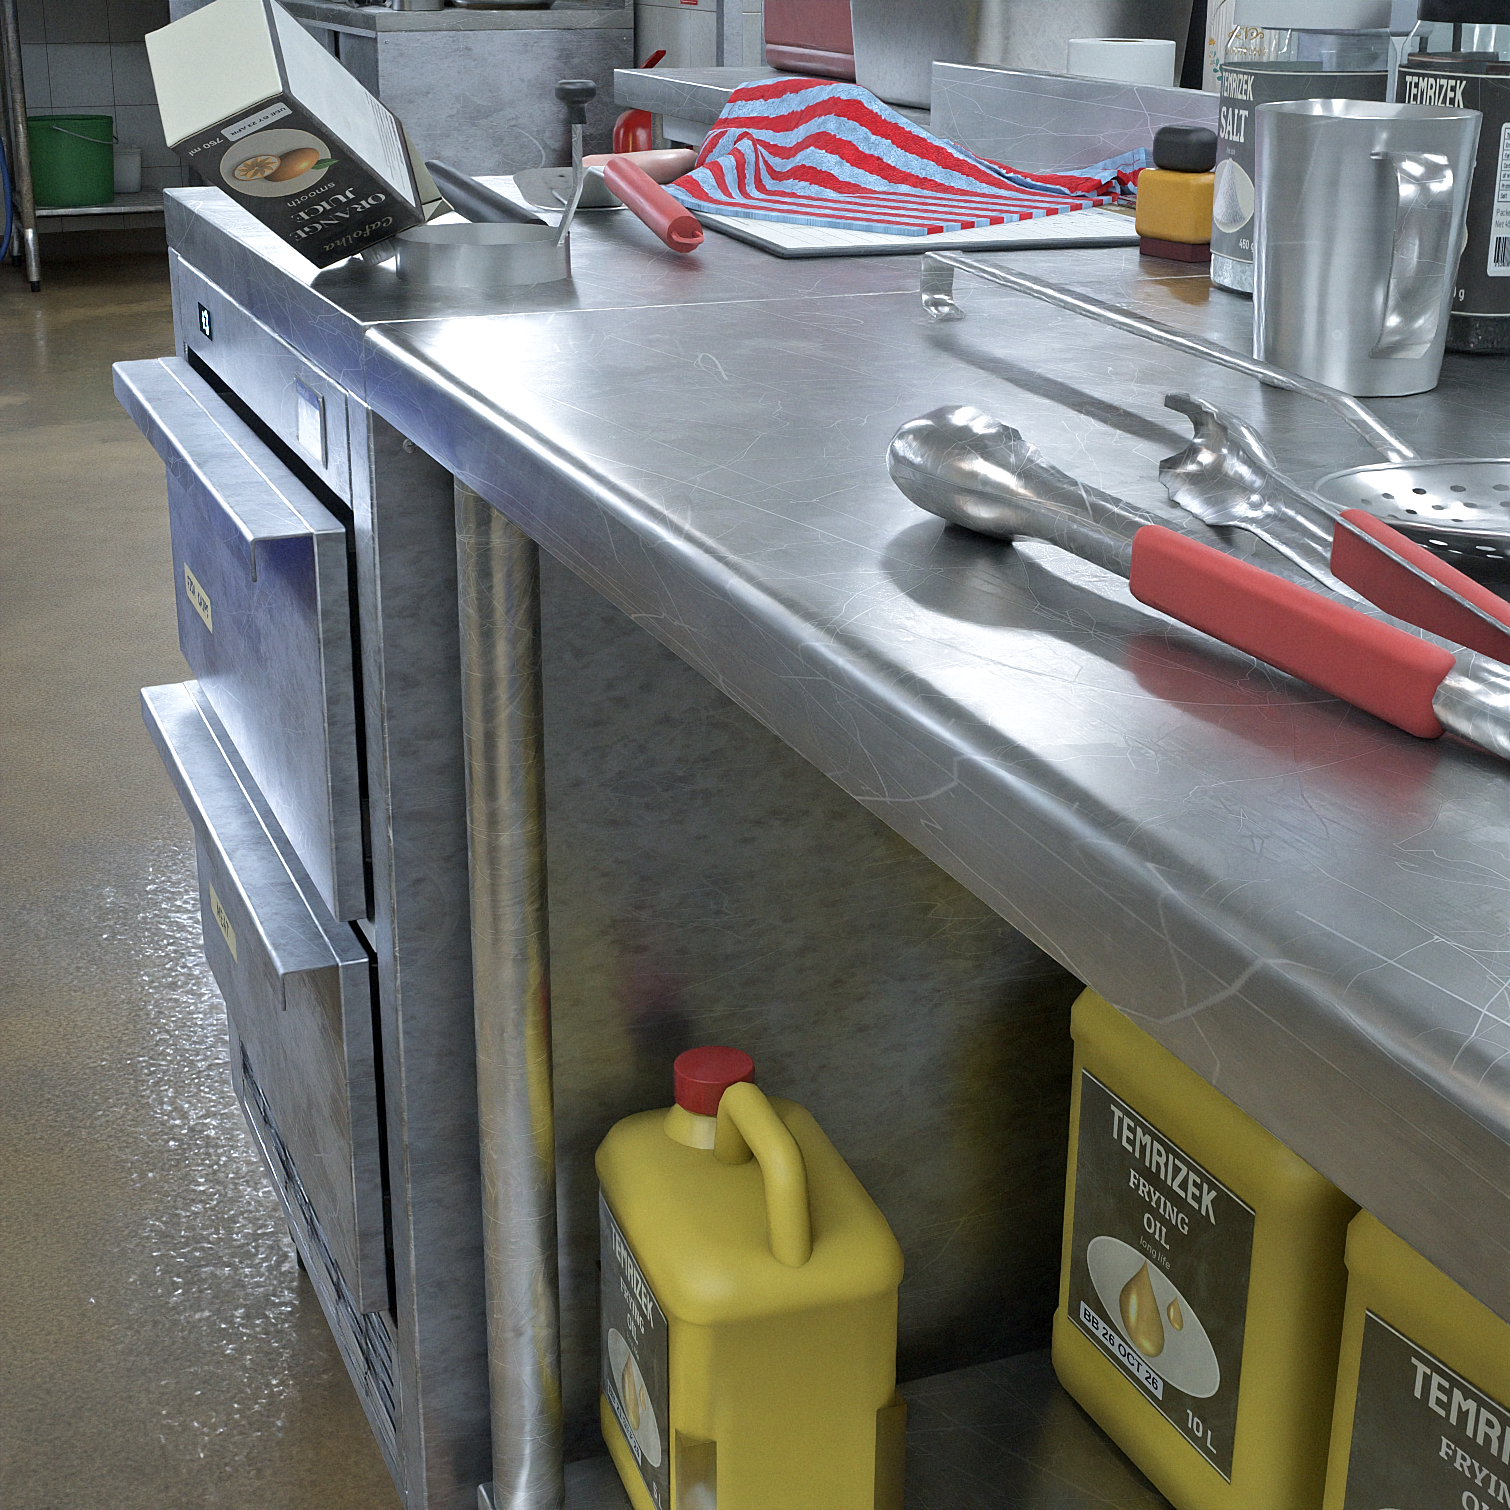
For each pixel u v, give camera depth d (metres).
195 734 1.635
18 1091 2.228
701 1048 1.291
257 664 1.409
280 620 1.315
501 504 0.926
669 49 5.008
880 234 1.407
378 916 1.260
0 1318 1.866
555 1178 1.245
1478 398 0.961
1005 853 0.549
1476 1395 1.043
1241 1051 0.463
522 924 1.176
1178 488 0.788
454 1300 1.315
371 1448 1.711
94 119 7.199
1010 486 0.703
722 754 1.271
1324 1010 0.434
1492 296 1.044
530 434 0.888
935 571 0.698
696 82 2.500
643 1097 1.321
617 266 1.307
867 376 0.996
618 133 4.874
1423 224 0.888
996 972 1.387
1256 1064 0.458
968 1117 1.414
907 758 0.594
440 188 1.422
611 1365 1.309
